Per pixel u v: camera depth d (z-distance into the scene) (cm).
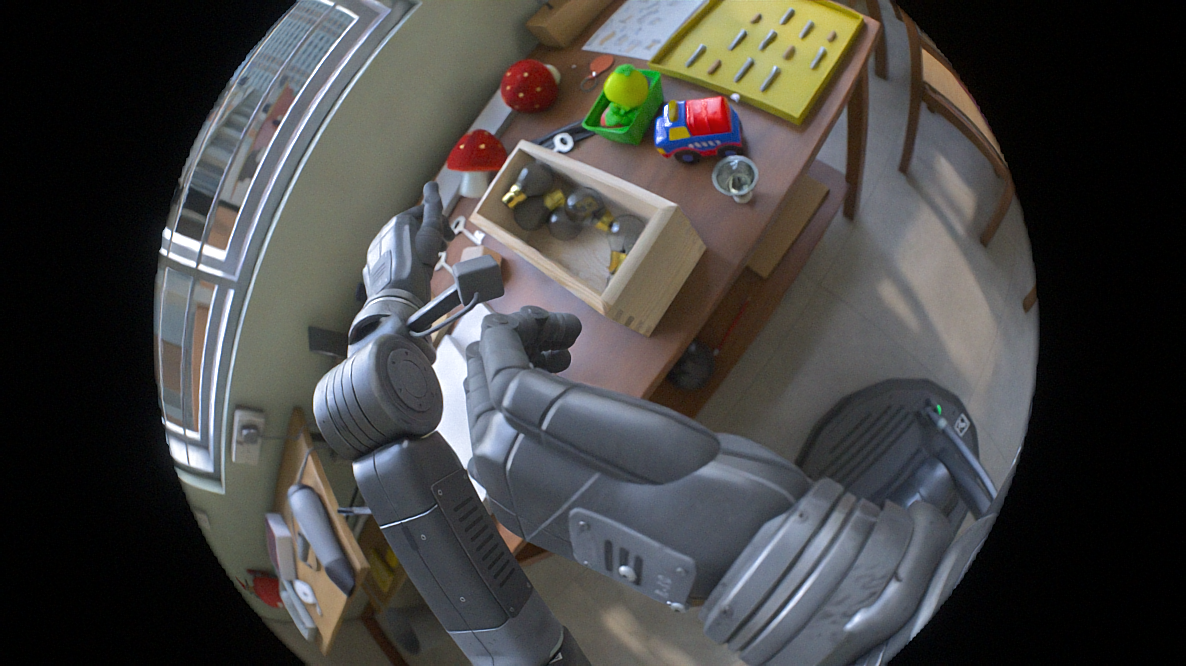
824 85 39.8
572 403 11.2
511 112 64.7
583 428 10.8
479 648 19.6
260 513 81.9
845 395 95.2
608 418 10.8
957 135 80.8
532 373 12.0
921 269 88.5
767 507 8.9
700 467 9.9
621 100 45.0
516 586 22.5
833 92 39.5
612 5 61.8
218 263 55.9
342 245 69.7
